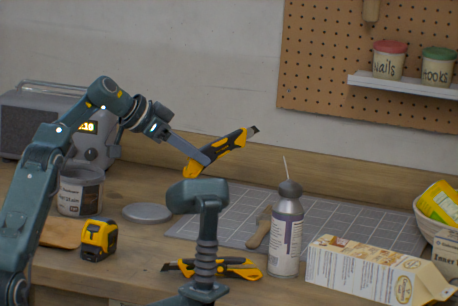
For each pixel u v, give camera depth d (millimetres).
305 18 2839
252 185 2965
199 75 2973
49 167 2301
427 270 2391
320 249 2443
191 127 3014
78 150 2926
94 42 3029
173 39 2969
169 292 2390
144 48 2996
